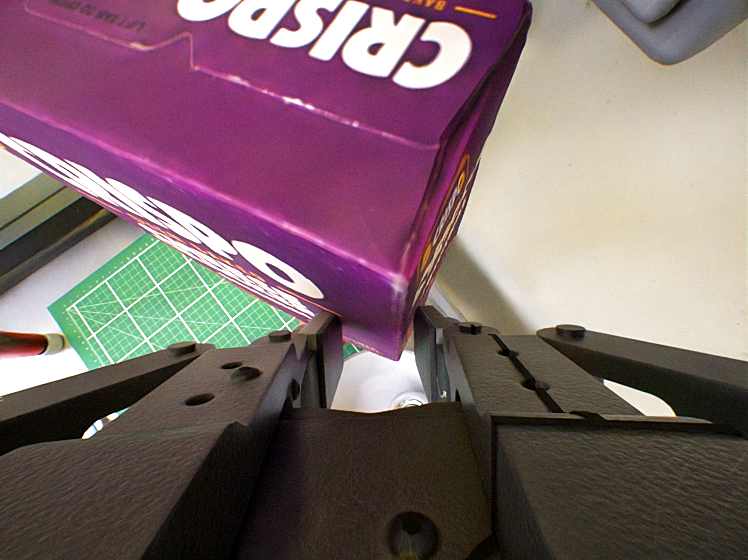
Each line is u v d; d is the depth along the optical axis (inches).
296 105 1.98
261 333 15.29
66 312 15.66
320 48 2.11
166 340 15.34
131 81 2.15
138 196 2.85
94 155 2.22
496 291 18.81
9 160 12.67
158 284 15.76
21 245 14.62
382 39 2.12
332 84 2.00
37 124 2.22
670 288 8.40
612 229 8.80
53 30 2.37
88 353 15.33
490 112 2.02
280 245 2.03
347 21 2.19
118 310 15.61
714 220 6.48
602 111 7.03
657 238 7.81
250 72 2.08
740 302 7.07
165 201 2.45
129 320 15.53
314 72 2.04
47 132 2.28
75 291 15.80
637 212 7.83
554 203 10.10
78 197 14.40
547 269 12.77
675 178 6.61
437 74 1.97
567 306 13.22
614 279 9.94
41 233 14.74
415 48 2.07
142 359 2.29
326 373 3.09
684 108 5.75
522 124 9.19
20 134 2.72
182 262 15.91
